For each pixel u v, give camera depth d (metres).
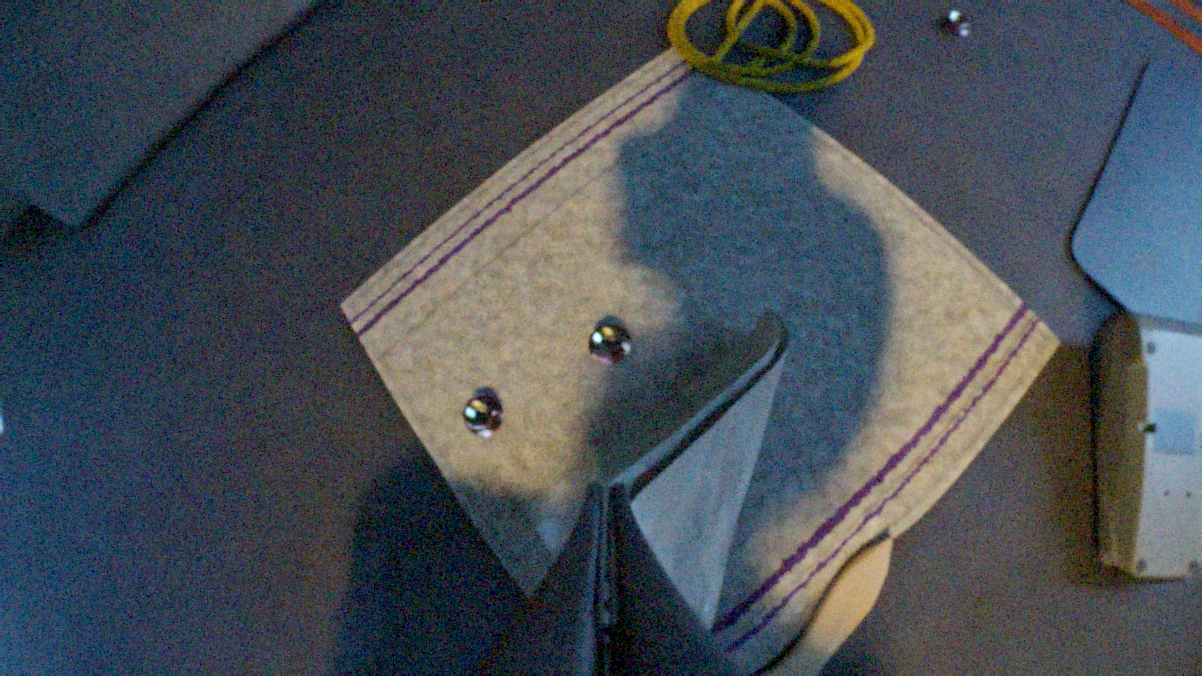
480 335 0.393
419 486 0.366
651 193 0.408
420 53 0.530
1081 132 0.363
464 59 0.511
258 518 0.380
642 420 0.349
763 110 0.418
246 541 0.375
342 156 0.495
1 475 0.468
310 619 0.345
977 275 0.339
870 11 0.445
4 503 0.452
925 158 0.381
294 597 0.352
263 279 0.461
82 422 0.459
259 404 0.415
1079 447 0.288
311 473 0.384
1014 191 0.358
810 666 0.273
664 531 0.189
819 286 0.359
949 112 0.392
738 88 0.430
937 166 0.377
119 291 0.513
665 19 0.480
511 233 0.418
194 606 0.363
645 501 0.157
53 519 0.425
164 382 0.448
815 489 0.315
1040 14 0.414
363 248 0.448
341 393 0.403
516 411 0.368
